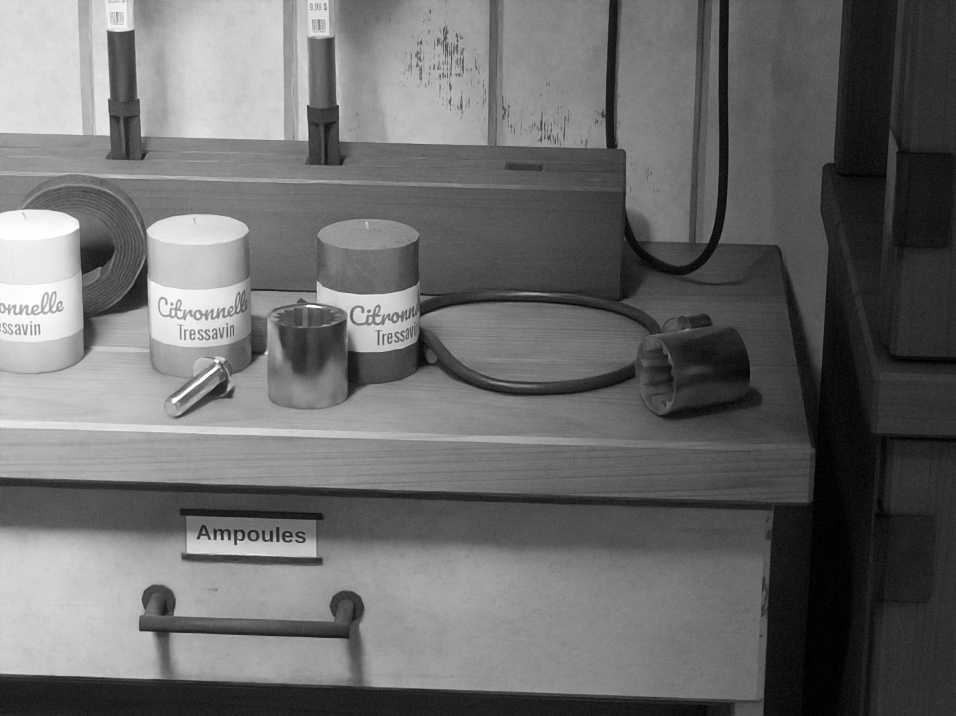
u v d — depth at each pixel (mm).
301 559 1585
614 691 1605
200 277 1587
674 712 1992
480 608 1592
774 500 1528
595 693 1606
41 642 1613
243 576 1593
